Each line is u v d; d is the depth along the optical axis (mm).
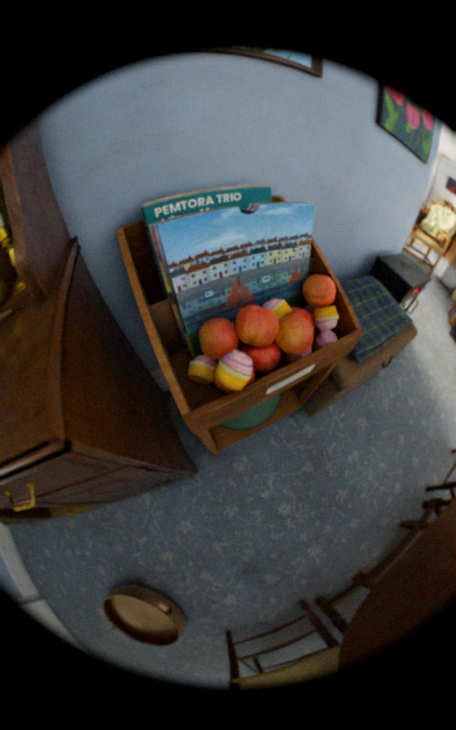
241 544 704
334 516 749
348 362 649
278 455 911
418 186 525
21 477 143
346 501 781
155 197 360
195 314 410
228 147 309
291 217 336
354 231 734
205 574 618
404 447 887
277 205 307
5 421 114
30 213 128
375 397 1046
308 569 617
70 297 258
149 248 433
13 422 115
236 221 304
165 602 439
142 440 377
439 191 1712
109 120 132
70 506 406
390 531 656
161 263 313
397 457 864
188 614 473
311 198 525
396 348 697
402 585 243
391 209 663
